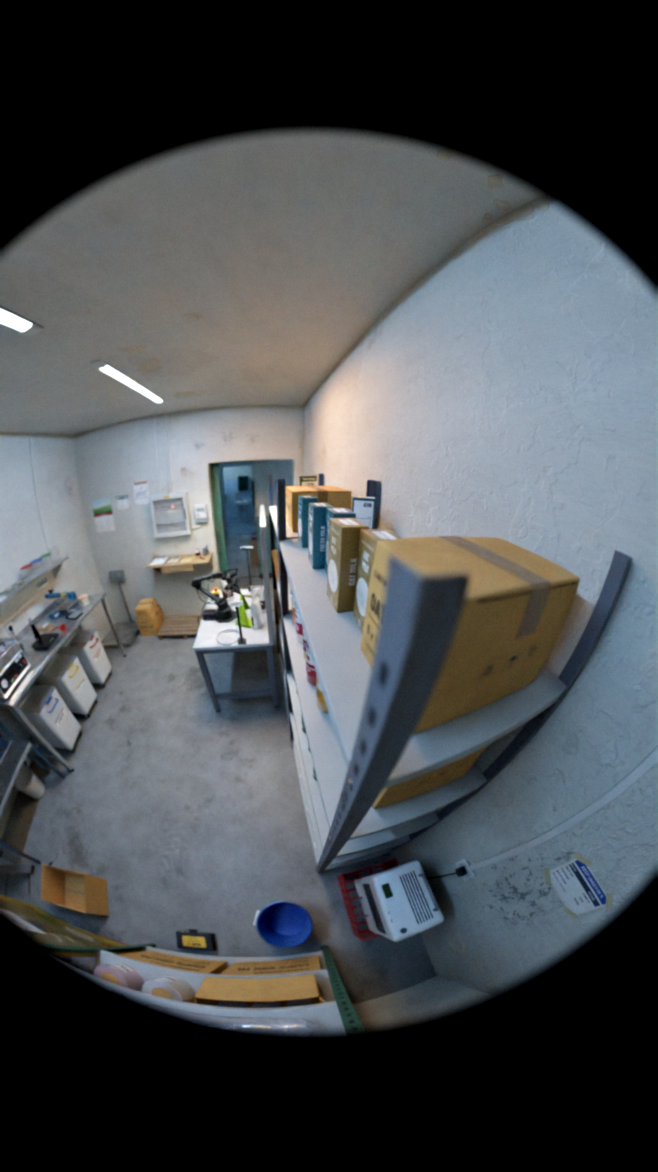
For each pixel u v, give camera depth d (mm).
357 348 1037
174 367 1182
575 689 299
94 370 870
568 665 316
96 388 1116
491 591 213
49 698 1222
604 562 254
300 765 1218
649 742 122
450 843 551
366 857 932
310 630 513
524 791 355
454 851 517
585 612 294
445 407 585
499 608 219
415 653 138
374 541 413
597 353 147
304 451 2736
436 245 274
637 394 115
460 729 287
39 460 1564
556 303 157
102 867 643
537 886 179
